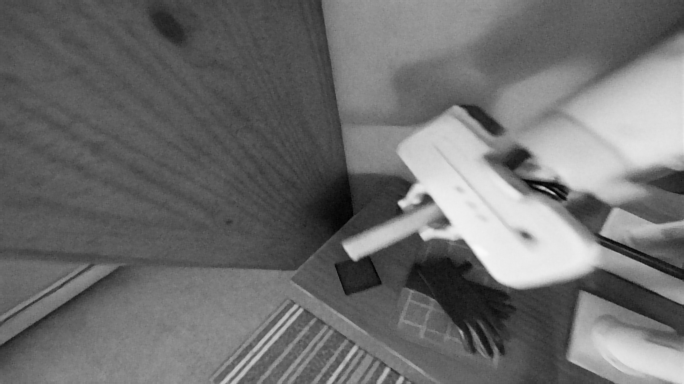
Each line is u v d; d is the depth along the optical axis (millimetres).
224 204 449
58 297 1231
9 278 1049
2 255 239
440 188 204
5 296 1086
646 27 190
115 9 186
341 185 904
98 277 1336
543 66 251
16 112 183
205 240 480
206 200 405
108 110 224
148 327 1265
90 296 1344
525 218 160
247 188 470
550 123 134
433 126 205
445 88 338
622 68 120
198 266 529
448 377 409
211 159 355
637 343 382
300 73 373
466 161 188
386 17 294
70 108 204
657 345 359
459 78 314
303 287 487
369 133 553
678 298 478
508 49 254
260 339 1242
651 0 177
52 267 1159
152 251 390
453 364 419
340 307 468
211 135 327
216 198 421
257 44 290
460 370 415
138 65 219
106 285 1380
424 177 215
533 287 499
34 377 1136
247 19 263
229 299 1353
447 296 461
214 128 323
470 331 435
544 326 457
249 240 629
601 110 116
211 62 264
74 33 178
